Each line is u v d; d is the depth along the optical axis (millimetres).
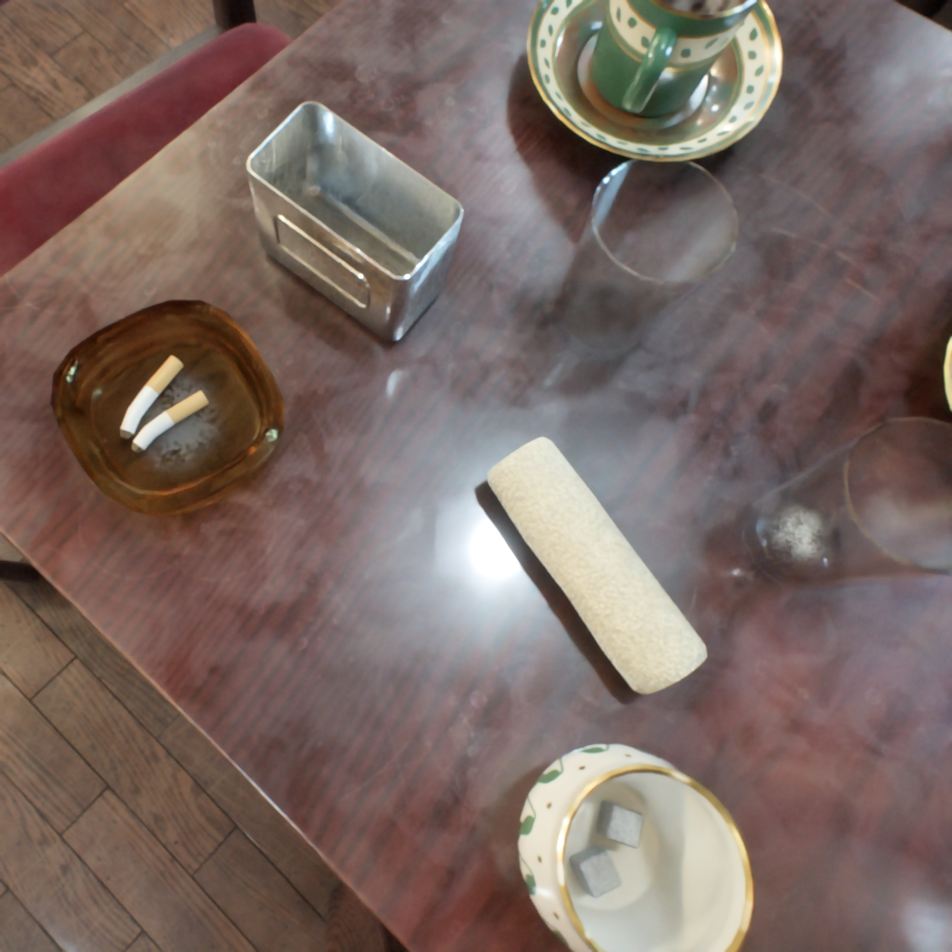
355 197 398
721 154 438
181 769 932
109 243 404
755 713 352
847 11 467
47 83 1199
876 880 336
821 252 423
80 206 673
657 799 326
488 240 416
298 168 391
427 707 346
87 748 934
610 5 402
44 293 394
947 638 367
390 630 355
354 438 381
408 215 379
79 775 925
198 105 711
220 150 424
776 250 422
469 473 378
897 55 459
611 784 333
